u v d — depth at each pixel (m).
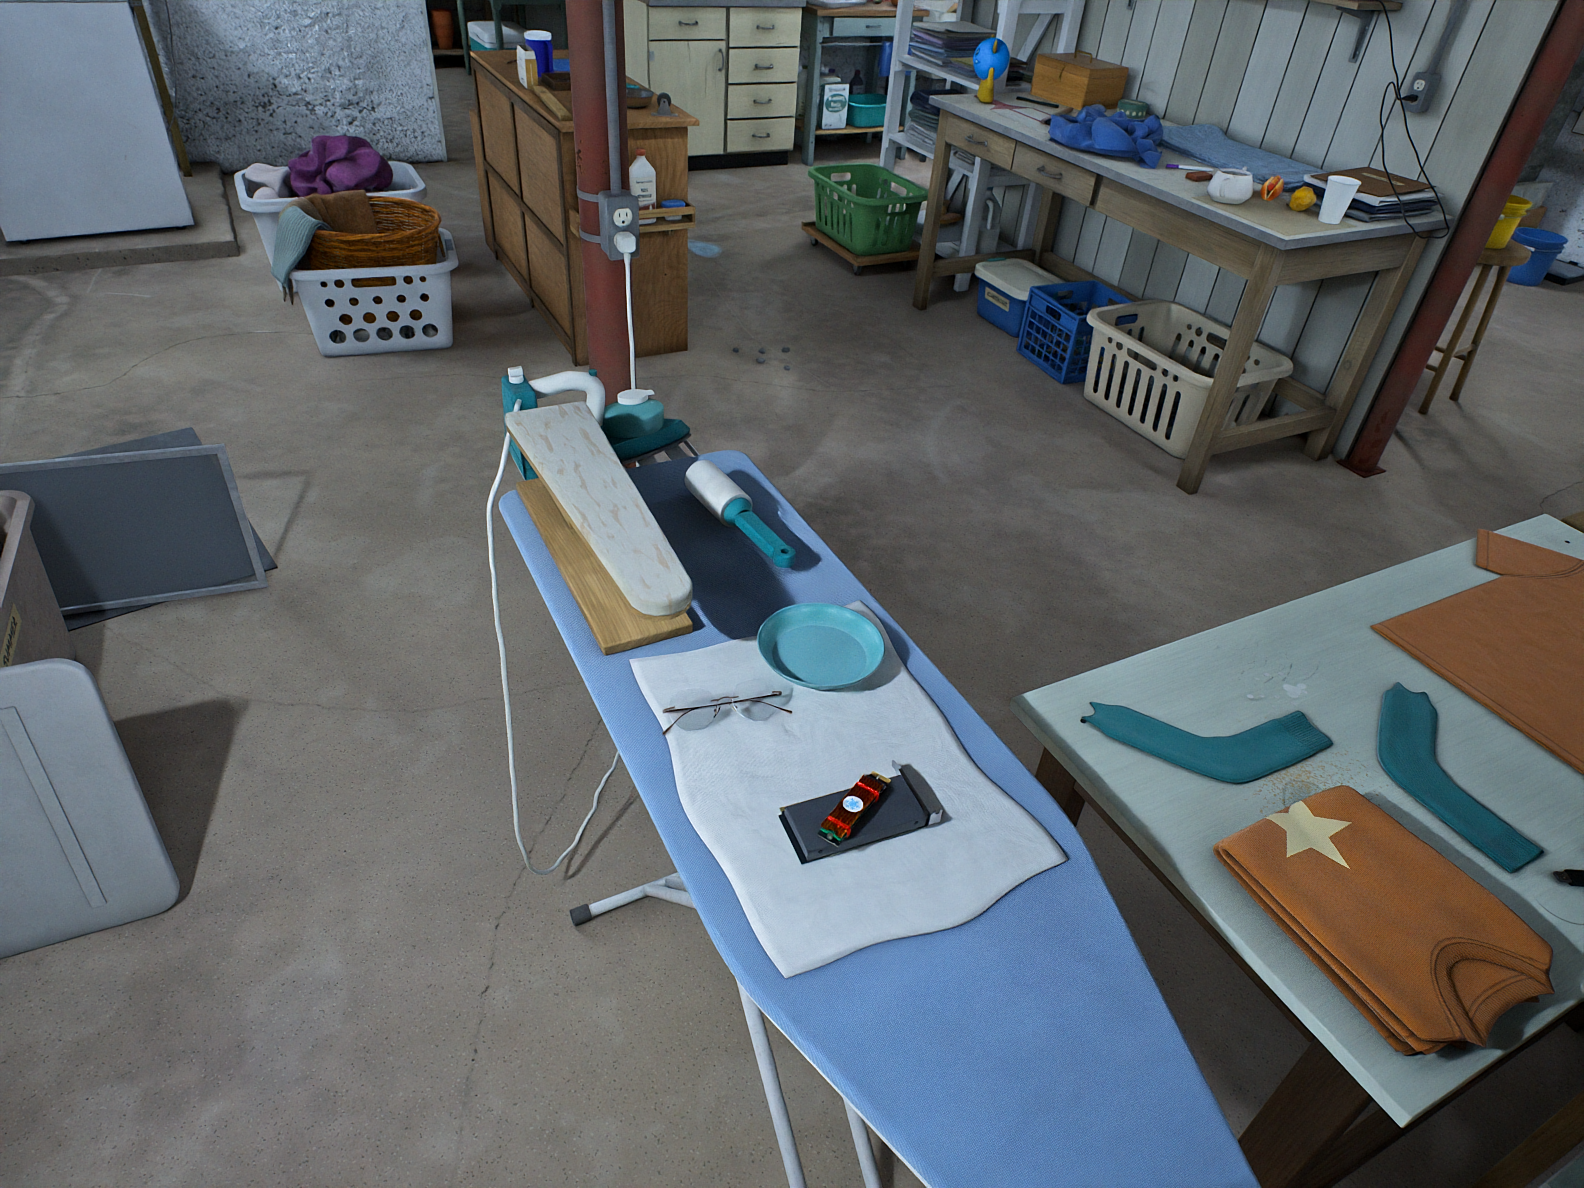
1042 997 0.825
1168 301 3.781
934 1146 0.724
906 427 3.524
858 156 6.468
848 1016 0.800
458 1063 1.638
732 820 0.945
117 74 3.943
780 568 1.278
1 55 3.740
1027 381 3.900
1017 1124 0.741
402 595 2.589
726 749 1.018
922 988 0.824
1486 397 4.084
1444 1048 0.920
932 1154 0.720
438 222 3.580
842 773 1.004
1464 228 2.996
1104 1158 0.726
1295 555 3.036
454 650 2.435
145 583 2.446
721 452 1.504
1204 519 3.167
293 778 2.086
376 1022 1.684
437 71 7.625
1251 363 3.526
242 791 2.050
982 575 2.839
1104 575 2.881
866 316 4.316
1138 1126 0.746
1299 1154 1.051
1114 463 3.420
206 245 4.298
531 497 1.341
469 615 2.544
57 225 4.114
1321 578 2.946
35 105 3.869
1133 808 1.127
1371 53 3.131
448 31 7.627
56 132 3.946
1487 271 3.615
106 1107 1.547
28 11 3.710
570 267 3.498
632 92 3.526
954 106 3.820
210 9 4.848
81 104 3.938
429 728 2.225
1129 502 3.219
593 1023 1.708
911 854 0.929
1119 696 1.276
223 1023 1.664
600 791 2.115
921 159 6.448
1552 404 4.074
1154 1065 0.785
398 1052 1.646
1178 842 1.092
